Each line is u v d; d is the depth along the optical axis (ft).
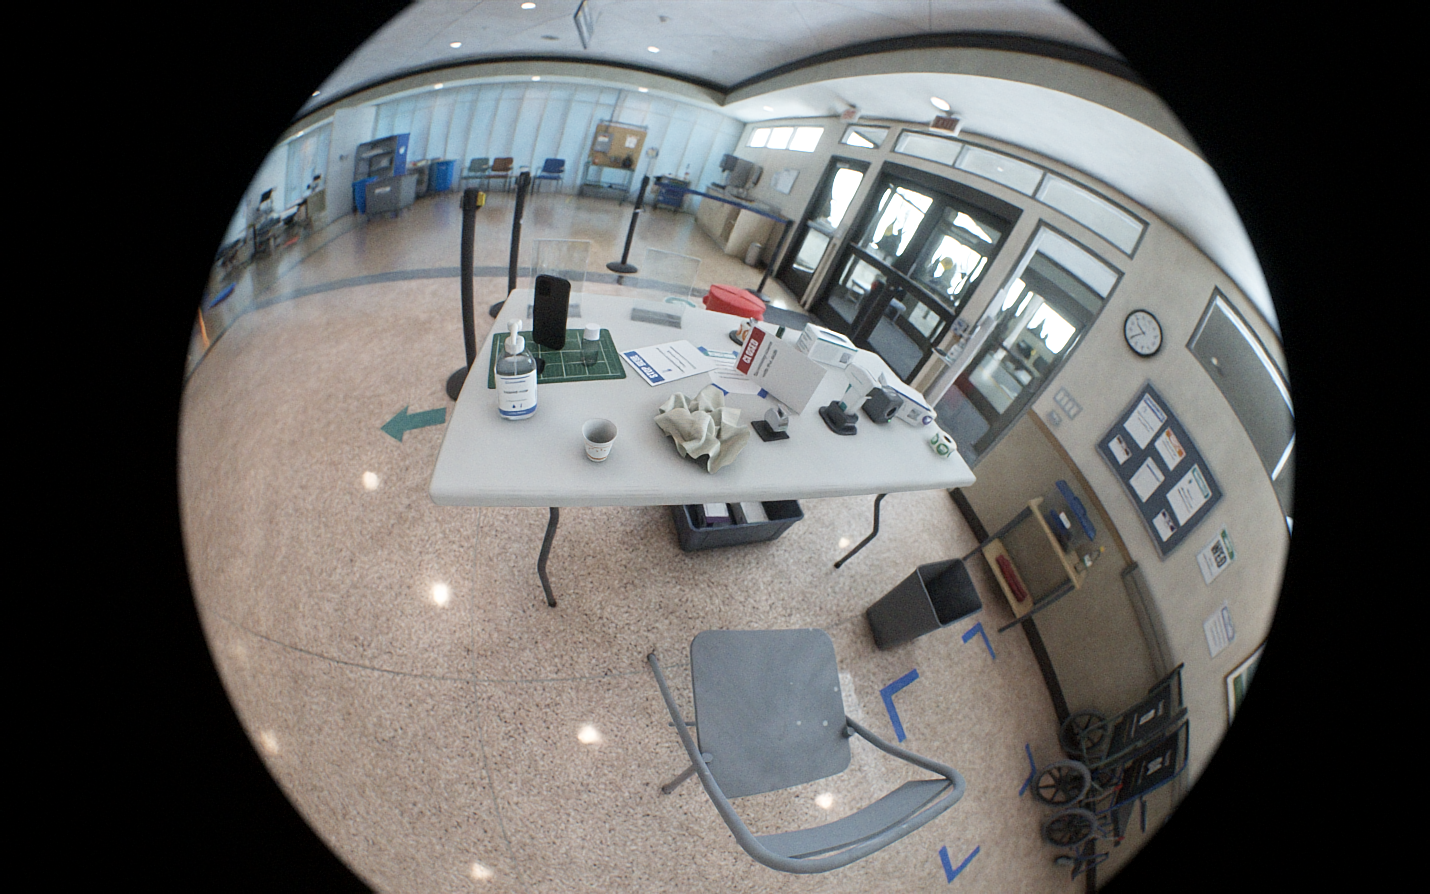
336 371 3.360
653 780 2.338
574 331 2.481
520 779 1.833
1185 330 1.978
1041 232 4.765
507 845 1.233
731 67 10.200
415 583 2.560
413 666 2.010
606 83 12.117
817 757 1.813
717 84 13.521
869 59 4.743
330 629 1.565
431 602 2.546
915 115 6.250
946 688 4.023
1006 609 5.731
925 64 3.428
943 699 3.871
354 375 3.561
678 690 3.109
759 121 16.305
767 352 2.671
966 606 3.986
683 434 2.014
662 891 1.404
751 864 1.844
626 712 2.757
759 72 10.107
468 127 10.967
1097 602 3.948
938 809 0.840
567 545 3.746
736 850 1.953
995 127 4.103
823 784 2.708
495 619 2.816
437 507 3.236
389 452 3.264
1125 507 3.664
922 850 2.024
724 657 2.178
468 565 3.029
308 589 1.578
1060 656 4.440
